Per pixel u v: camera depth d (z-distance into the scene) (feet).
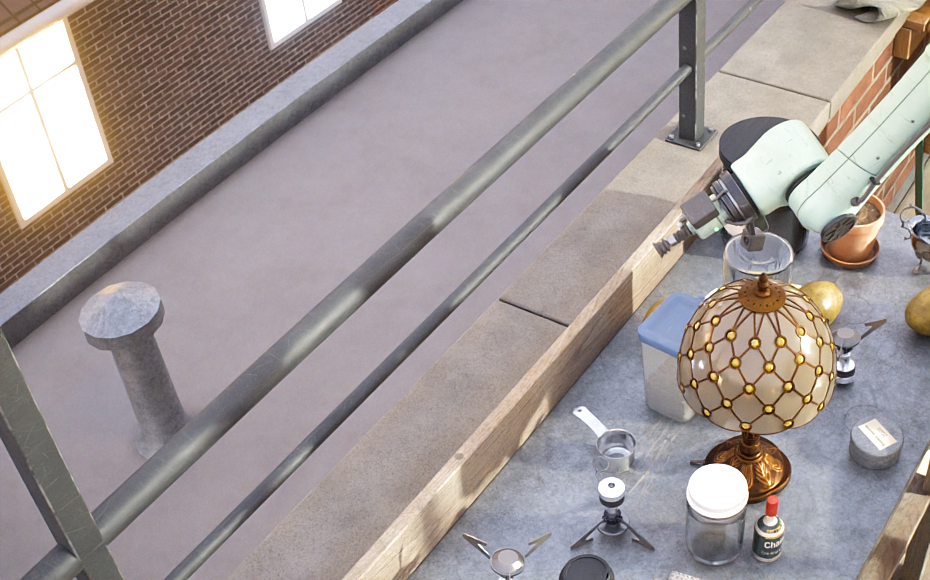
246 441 9.803
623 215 7.374
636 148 12.371
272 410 10.044
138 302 8.923
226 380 10.370
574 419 5.708
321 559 5.635
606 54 6.539
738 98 8.241
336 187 12.368
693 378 4.766
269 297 11.153
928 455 8.463
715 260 6.470
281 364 4.975
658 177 7.634
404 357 5.798
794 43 8.740
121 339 8.785
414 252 5.516
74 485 4.166
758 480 5.220
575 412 5.589
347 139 13.026
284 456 9.640
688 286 6.334
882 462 5.244
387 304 10.914
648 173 7.676
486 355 6.570
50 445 4.010
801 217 4.584
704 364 4.704
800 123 4.675
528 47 14.143
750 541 5.069
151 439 9.689
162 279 11.519
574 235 7.274
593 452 5.541
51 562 4.252
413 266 11.283
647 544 5.088
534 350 6.562
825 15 9.023
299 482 9.417
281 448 9.709
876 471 5.275
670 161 7.752
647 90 13.190
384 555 4.874
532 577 5.051
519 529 5.250
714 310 4.732
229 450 9.744
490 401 6.308
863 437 5.292
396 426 6.238
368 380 5.660
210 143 12.701
